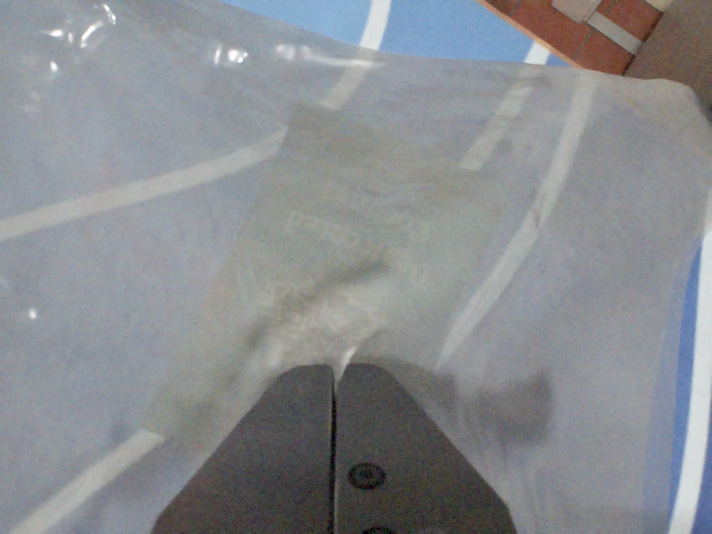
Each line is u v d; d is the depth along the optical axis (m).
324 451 0.124
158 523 0.106
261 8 0.271
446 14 0.276
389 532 0.102
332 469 0.134
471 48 0.273
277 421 0.135
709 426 0.245
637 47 1.086
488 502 0.109
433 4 0.277
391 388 0.148
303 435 0.130
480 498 0.110
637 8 1.105
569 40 1.084
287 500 0.110
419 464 0.120
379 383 0.150
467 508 0.108
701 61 0.576
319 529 0.103
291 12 0.272
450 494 0.111
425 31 0.274
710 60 0.547
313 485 0.114
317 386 0.149
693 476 0.241
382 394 0.145
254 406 0.142
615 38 1.088
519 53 0.274
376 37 0.272
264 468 0.120
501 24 0.277
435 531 0.095
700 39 0.643
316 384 0.150
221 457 0.123
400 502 0.109
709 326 0.254
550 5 1.096
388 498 0.110
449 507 0.108
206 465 0.121
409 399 0.143
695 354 0.251
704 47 0.602
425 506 0.108
